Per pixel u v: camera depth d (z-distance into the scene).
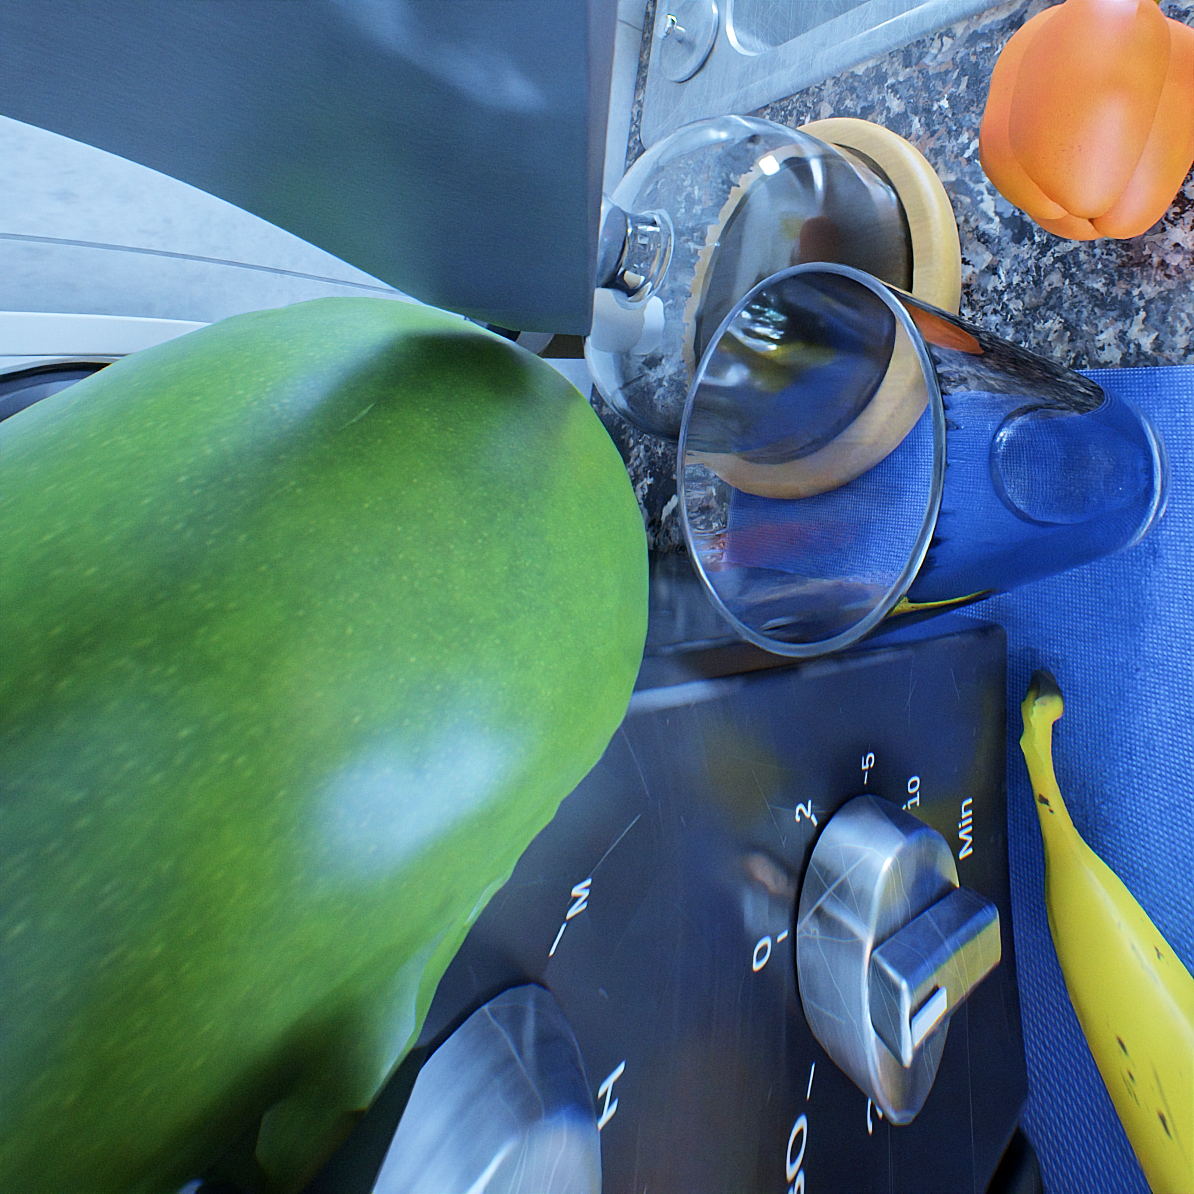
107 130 0.055
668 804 0.167
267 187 0.061
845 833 0.192
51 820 0.059
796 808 0.191
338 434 0.070
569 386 0.096
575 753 0.075
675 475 0.455
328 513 0.065
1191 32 0.252
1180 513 0.256
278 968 0.063
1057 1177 0.251
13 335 0.332
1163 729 0.244
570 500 0.080
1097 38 0.239
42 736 0.059
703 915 0.170
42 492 0.066
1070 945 0.228
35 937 0.059
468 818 0.067
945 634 0.248
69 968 0.059
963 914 0.186
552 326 0.092
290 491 0.065
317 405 0.071
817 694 0.202
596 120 0.054
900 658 0.227
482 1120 0.129
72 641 0.060
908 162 0.363
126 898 0.059
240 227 0.415
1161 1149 0.211
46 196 0.377
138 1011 0.060
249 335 0.078
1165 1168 0.211
